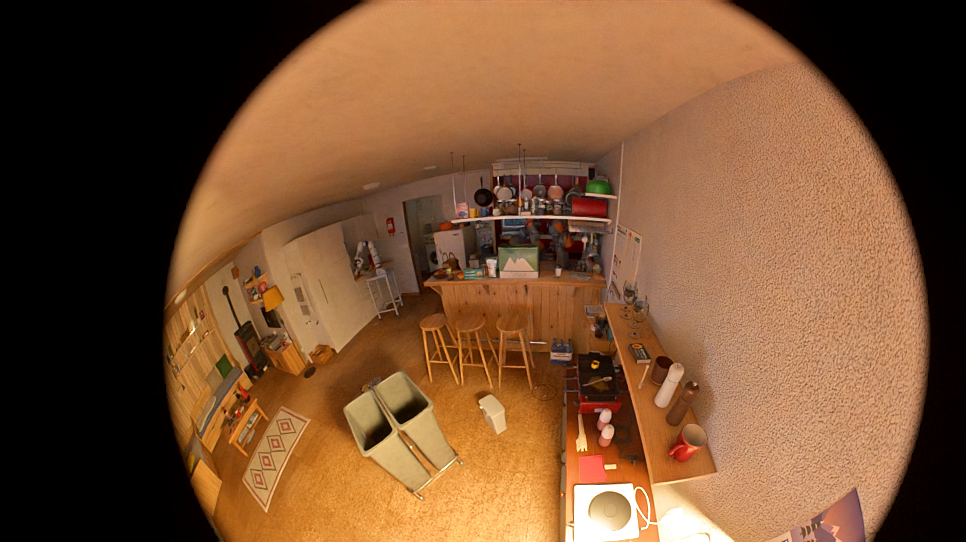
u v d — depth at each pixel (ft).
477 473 5.656
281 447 4.466
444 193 11.342
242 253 4.446
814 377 0.762
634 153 3.845
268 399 6.050
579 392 4.498
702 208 1.988
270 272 5.453
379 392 4.477
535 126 3.680
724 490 1.420
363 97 1.035
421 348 10.255
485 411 6.369
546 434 6.833
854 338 0.449
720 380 1.834
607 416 3.648
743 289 1.521
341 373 8.447
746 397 1.437
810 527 0.381
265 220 3.321
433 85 1.397
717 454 1.677
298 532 2.370
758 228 1.220
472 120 2.965
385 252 13.482
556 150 6.313
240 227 1.915
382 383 4.562
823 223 0.566
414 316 12.818
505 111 2.713
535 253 7.054
